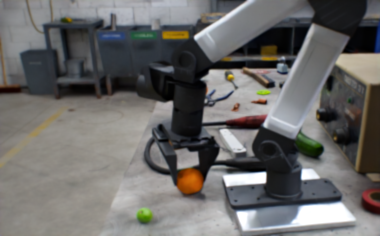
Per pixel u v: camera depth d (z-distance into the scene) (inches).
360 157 31.33
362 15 20.38
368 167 31.66
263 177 30.58
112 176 100.48
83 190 93.86
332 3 20.66
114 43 158.57
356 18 20.53
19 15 173.50
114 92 177.86
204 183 30.85
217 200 28.43
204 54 24.71
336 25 20.99
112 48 160.00
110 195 91.49
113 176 100.48
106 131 131.10
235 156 35.06
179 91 26.54
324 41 22.04
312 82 23.40
